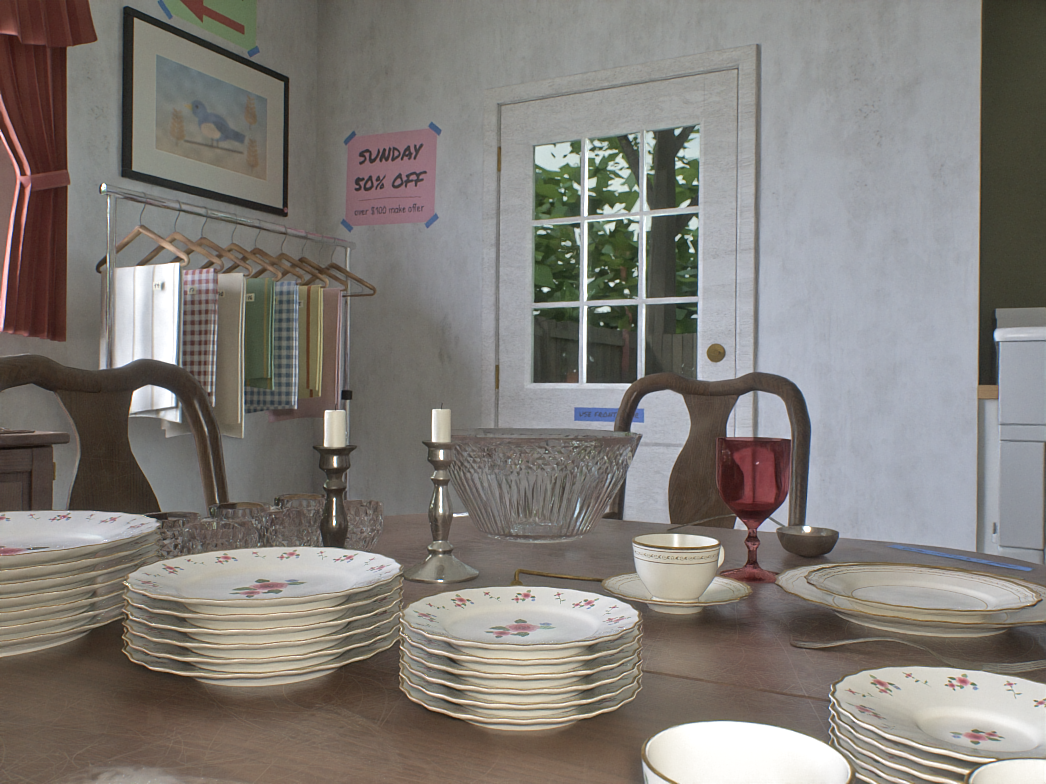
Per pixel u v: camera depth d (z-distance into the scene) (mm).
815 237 2816
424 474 3489
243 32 3384
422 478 3493
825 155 2804
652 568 874
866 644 777
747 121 2903
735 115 2936
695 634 804
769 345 2881
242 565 778
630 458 1282
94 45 2831
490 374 3342
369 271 3616
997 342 2509
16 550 794
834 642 759
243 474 3402
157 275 2584
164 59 3044
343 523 932
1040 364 2189
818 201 2813
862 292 2751
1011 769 384
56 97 2621
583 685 551
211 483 1489
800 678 683
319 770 511
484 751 540
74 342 2778
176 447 3124
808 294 2825
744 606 910
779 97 2870
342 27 3686
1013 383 2215
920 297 2676
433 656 594
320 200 3735
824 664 719
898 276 2704
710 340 2971
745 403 2901
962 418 2623
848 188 2772
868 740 457
